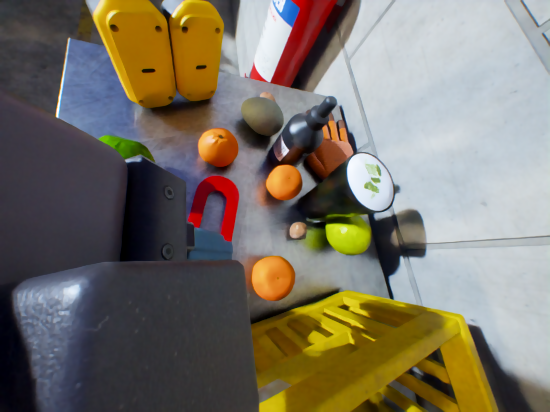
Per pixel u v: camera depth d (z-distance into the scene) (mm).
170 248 53
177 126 298
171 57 236
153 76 240
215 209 284
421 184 323
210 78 286
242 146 332
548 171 207
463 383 174
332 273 329
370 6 400
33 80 959
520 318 229
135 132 272
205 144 263
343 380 126
